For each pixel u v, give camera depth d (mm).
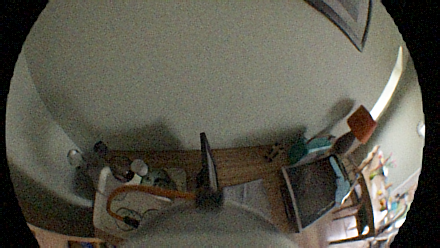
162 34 187
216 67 268
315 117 461
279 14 160
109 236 219
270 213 360
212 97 336
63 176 261
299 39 203
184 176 428
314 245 631
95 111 292
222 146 544
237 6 155
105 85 238
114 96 274
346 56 203
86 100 248
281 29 190
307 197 354
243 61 260
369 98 363
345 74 263
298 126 499
